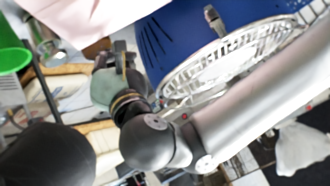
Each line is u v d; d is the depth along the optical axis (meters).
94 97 0.549
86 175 0.073
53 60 0.672
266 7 0.695
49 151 0.069
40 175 0.065
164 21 0.718
